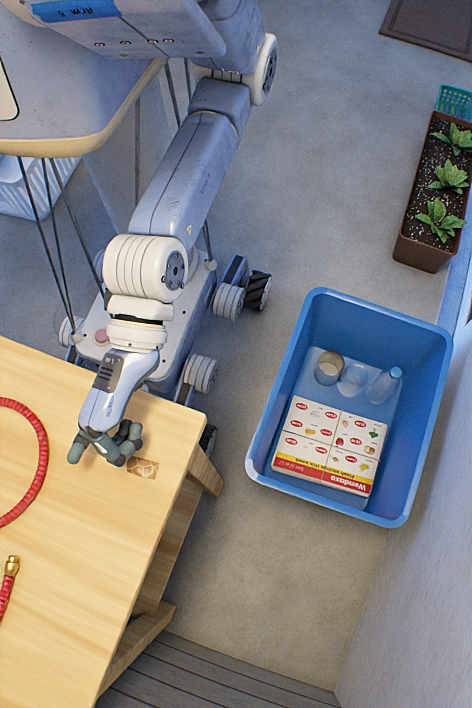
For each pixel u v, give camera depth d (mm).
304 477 1338
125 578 548
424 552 978
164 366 1112
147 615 1042
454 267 1577
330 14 2005
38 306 1537
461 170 1508
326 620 1249
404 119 1789
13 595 539
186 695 839
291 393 1438
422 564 962
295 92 1830
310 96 1823
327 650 1223
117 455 526
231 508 1344
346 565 1294
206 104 558
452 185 1512
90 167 821
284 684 1123
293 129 1765
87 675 511
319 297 1233
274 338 1500
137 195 685
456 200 1502
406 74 1876
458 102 1792
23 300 1545
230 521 1333
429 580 890
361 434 1350
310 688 1157
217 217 1637
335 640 1232
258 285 1425
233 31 423
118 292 509
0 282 1567
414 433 1178
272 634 1238
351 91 1835
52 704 499
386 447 1376
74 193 1677
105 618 533
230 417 1424
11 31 351
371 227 1626
